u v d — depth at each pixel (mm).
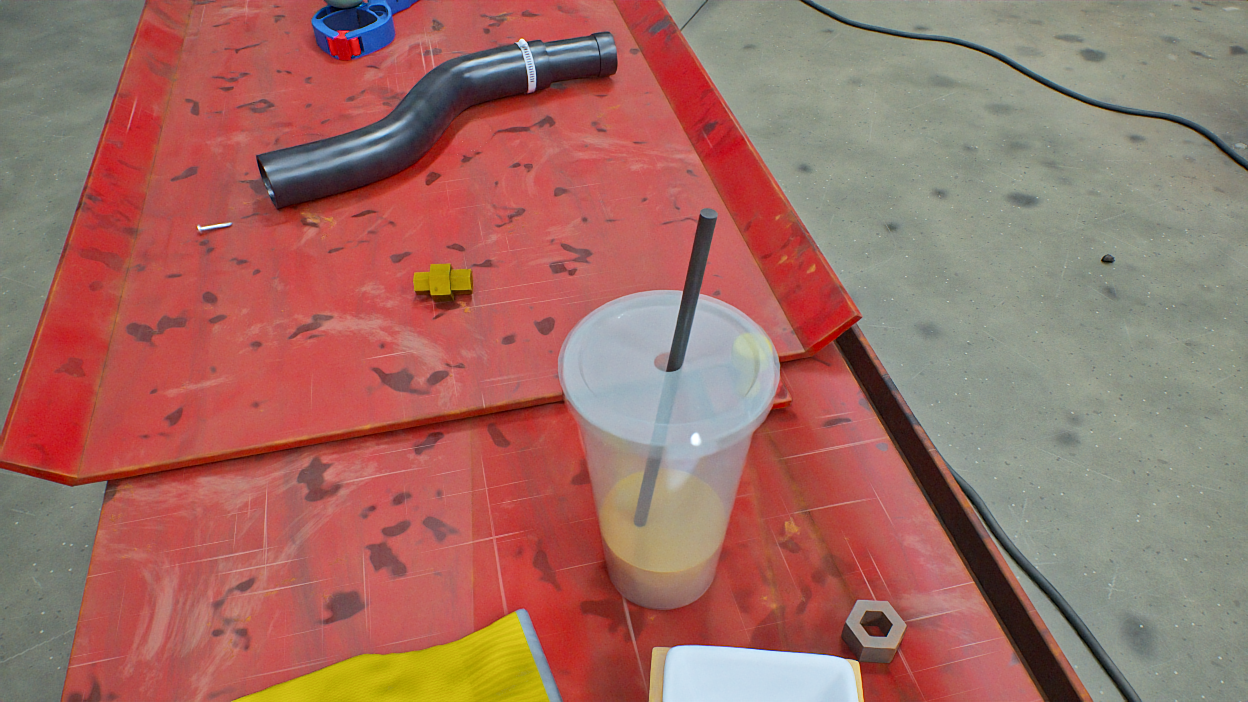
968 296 1079
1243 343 1017
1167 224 1177
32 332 1051
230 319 649
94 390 598
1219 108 1385
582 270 685
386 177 768
